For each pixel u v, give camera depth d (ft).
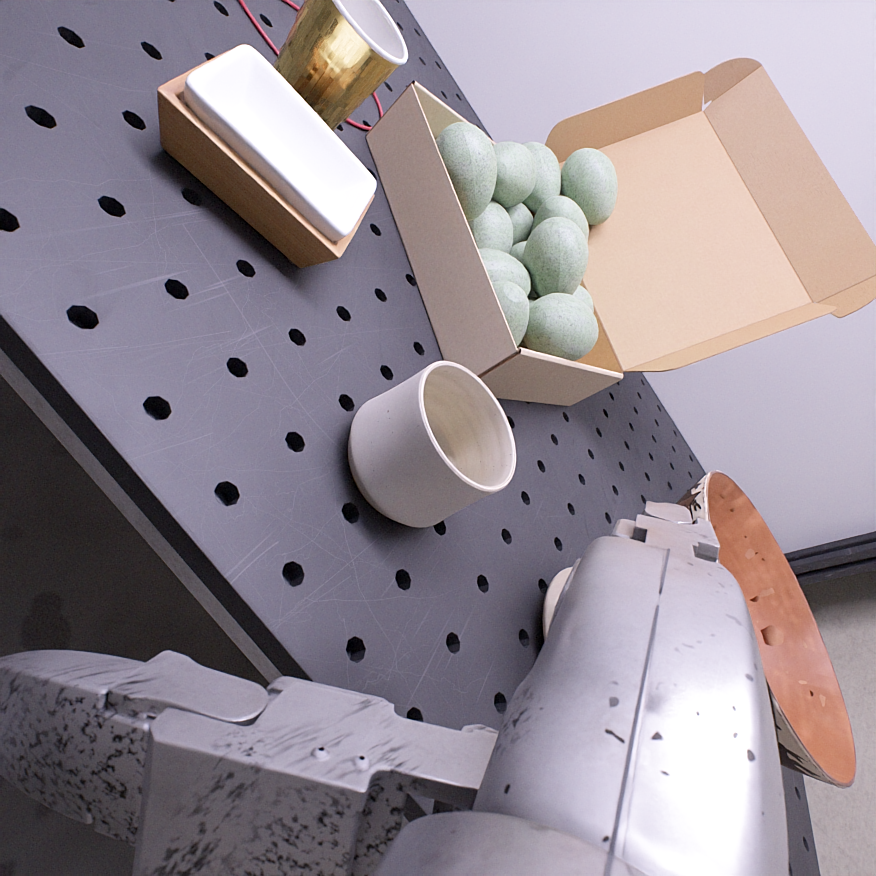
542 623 1.289
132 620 2.913
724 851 0.200
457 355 1.420
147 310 0.864
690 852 0.196
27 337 0.717
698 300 1.830
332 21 1.161
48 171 0.840
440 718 0.953
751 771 0.226
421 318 1.461
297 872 0.263
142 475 0.752
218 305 0.974
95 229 0.857
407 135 1.543
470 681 1.042
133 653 2.854
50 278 0.772
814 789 2.499
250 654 0.929
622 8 2.200
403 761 0.277
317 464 0.989
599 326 1.864
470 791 0.267
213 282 0.987
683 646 0.273
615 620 0.292
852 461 2.617
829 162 2.156
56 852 2.357
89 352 0.769
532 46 2.381
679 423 2.878
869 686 2.717
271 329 1.044
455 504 0.982
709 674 0.258
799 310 1.745
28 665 0.318
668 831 0.202
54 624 2.664
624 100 1.889
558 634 0.297
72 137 0.897
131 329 0.831
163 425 0.804
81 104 0.938
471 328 1.392
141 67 1.082
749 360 2.599
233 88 1.076
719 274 1.841
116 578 2.940
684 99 1.941
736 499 1.255
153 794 0.269
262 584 0.815
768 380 2.605
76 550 2.859
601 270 1.905
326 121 1.350
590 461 1.882
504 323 1.327
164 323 0.877
